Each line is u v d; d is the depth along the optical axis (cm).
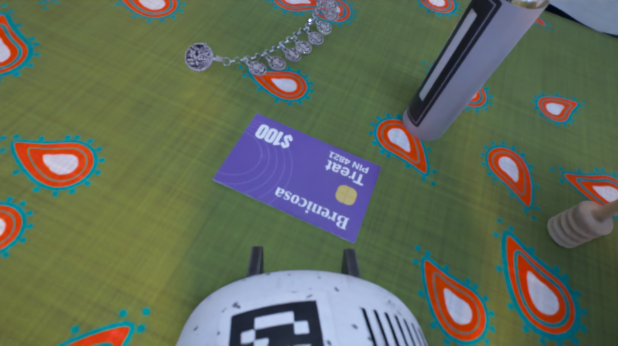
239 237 18.1
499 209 21.6
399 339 8.8
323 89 24.4
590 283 20.0
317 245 18.6
